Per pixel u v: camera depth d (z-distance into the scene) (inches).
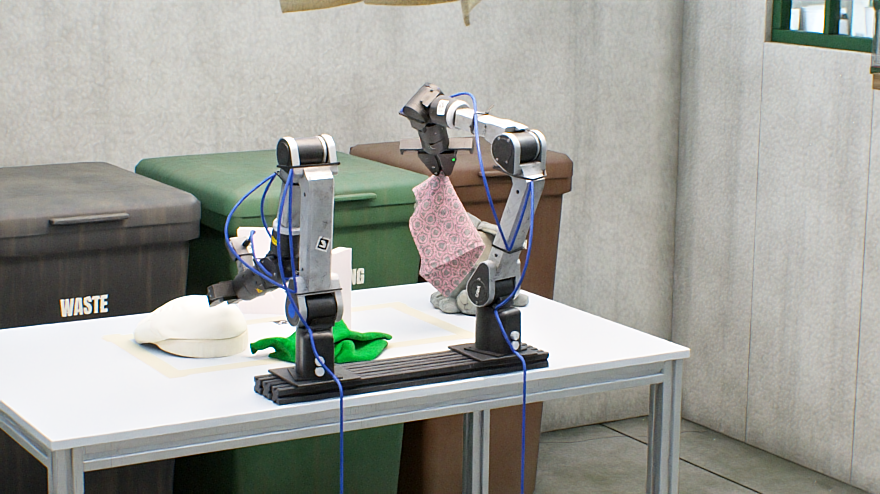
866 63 203.66
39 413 125.75
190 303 142.74
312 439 179.93
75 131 192.43
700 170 230.80
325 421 130.85
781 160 217.37
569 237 228.01
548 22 220.79
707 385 233.44
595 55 225.22
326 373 129.79
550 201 195.50
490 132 135.08
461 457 197.46
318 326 130.05
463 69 215.75
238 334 142.23
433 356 137.92
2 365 138.30
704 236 231.28
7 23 186.69
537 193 134.56
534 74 221.06
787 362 219.66
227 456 178.27
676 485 148.29
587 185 228.04
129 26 193.48
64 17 189.67
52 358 140.55
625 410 237.50
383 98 210.86
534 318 155.86
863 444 209.52
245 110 202.12
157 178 182.61
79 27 190.68
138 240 163.79
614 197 230.54
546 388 140.40
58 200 161.28
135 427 122.74
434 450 195.48
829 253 211.59
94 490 168.99
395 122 212.24
